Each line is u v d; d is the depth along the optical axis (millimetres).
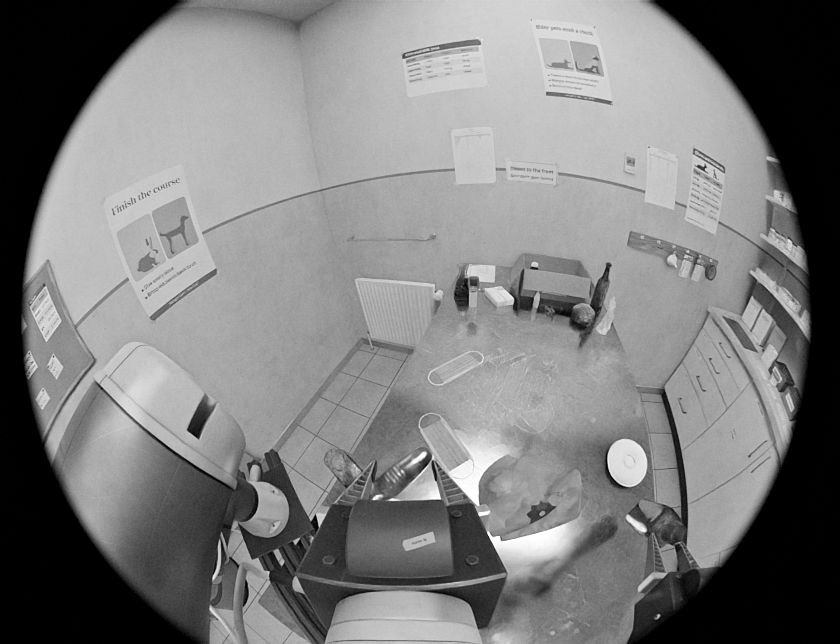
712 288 592
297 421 1446
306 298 1453
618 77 356
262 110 750
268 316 1183
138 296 469
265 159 912
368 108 930
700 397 622
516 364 633
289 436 1370
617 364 548
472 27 472
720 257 481
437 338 773
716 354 547
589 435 404
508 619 126
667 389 1012
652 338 991
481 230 1157
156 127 289
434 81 742
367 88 849
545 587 163
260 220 1012
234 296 956
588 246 946
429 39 578
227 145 675
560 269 967
